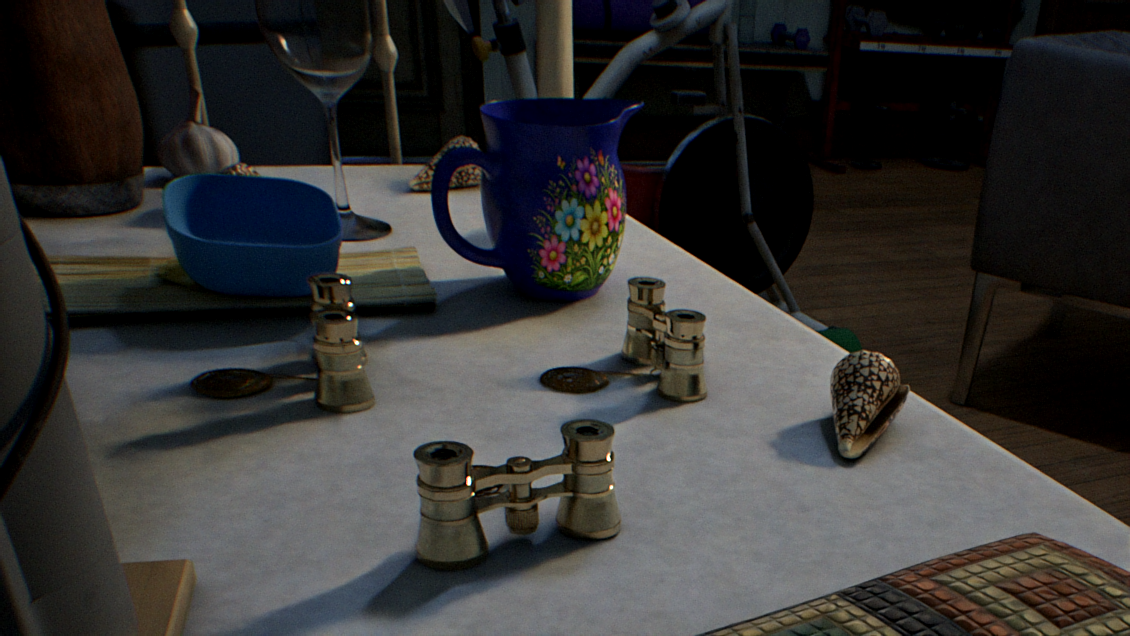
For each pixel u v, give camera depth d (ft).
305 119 6.572
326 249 2.234
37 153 2.606
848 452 1.962
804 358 2.409
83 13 2.580
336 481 1.724
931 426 2.158
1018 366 8.766
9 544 1.064
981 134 15.932
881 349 8.770
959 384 7.846
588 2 11.995
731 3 7.348
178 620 1.332
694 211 8.028
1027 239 7.083
